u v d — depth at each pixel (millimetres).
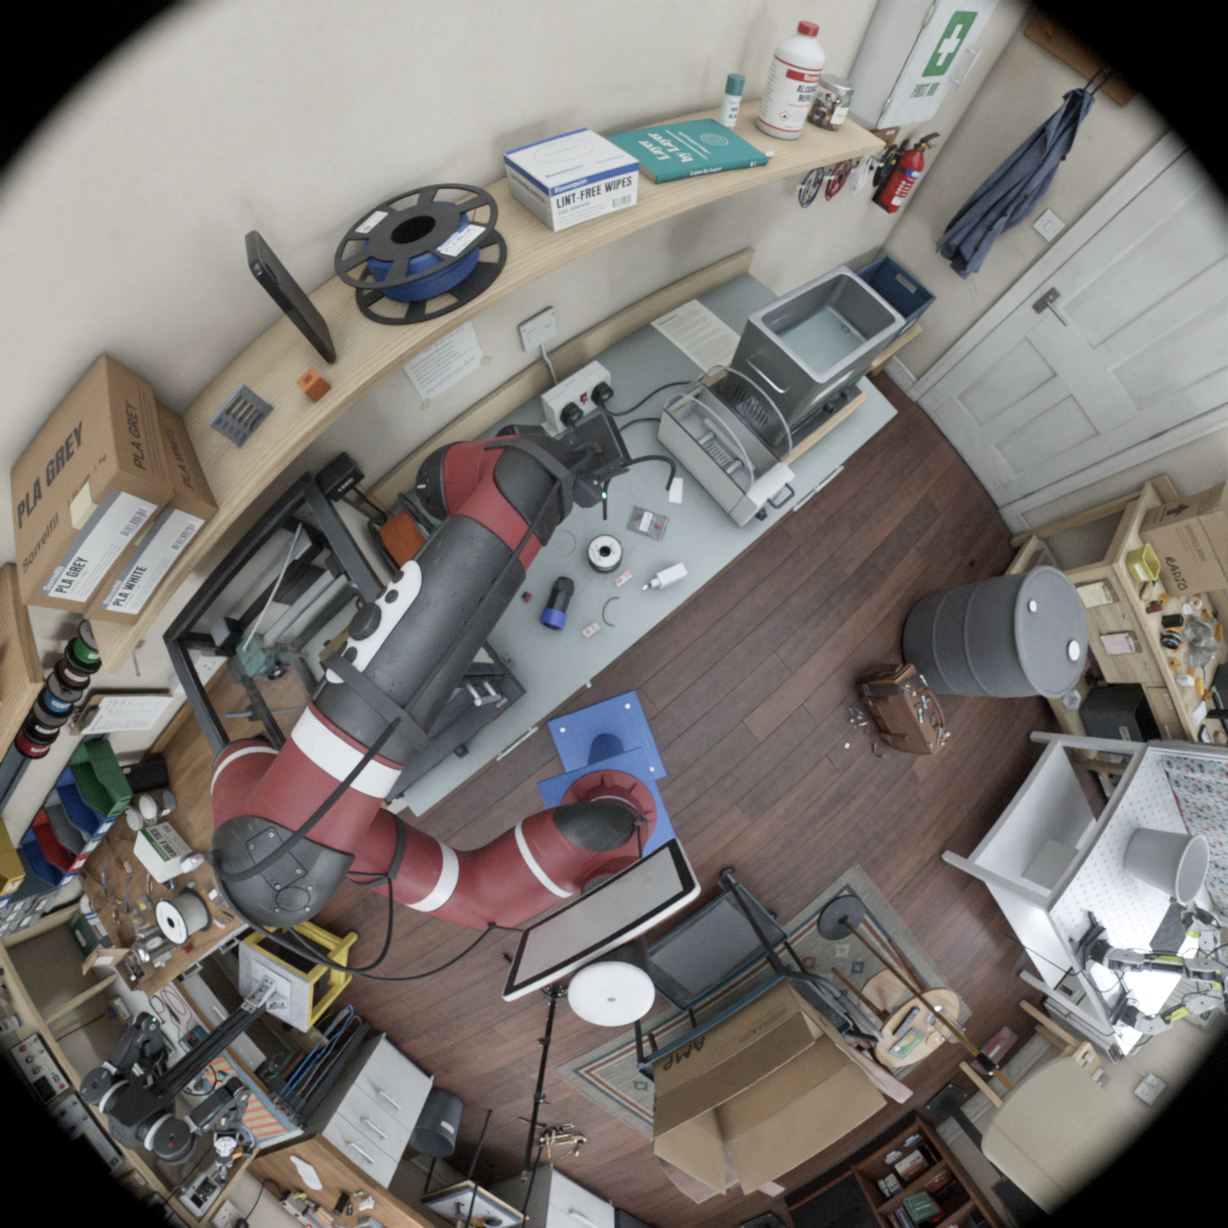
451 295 435
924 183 1078
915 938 1660
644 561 977
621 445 549
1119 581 1028
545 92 366
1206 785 861
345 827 269
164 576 392
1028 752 1770
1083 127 544
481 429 1001
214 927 855
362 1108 1134
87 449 260
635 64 374
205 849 886
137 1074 738
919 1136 1336
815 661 1843
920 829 1739
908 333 1602
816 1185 1377
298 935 321
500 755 1043
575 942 430
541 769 1796
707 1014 1632
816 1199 1283
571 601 967
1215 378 651
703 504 992
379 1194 843
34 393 242
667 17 317
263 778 265
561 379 1033
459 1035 1617
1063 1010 1385
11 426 239
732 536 983
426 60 261
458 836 1759
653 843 931
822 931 1664
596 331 953
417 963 1673
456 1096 1546
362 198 375
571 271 746
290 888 236
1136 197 561
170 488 327
